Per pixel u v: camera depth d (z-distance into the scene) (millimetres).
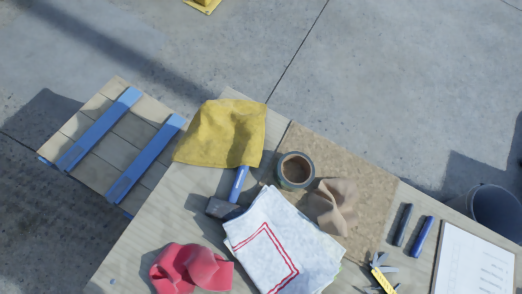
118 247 653
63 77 1627
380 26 2170
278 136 816
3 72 1583
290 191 752
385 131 1840
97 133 1109
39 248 1316
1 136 1463
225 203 681
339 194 749
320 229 729
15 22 1703
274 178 763
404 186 822
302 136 822
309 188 770
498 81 2159
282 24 2024
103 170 1079
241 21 1975
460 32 2287
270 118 832
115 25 1804
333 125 1795
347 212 760
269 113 837
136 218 681
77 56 1687
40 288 1263
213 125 780
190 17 1919
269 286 652
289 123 836
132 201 1056
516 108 2090
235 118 795
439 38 2224
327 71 1939
